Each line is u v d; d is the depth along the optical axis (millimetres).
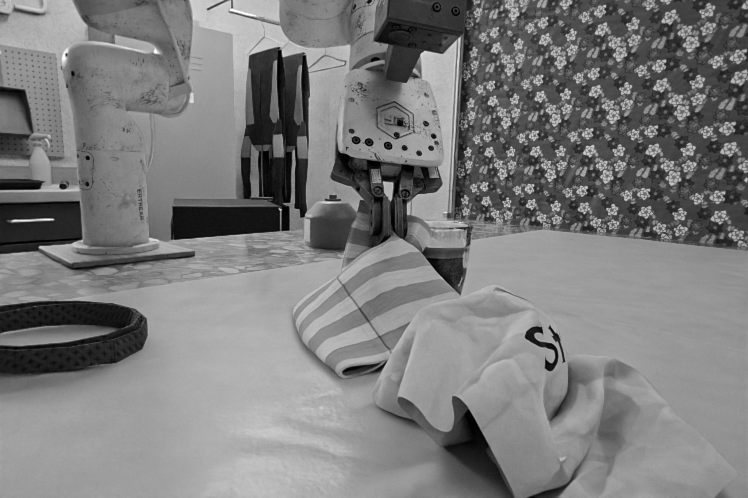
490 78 1479
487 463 253
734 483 243
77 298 539
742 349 432
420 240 467
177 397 316
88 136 737
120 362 368
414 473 242
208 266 731
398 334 375
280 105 2890
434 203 3034
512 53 1423
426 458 255
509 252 927
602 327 483
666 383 357
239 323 464
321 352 370
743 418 309
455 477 240
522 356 233
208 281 633
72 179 2588
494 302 279
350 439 271
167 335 429
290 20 532
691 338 457
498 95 1466
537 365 231
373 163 463
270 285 620
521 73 1410
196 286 605
